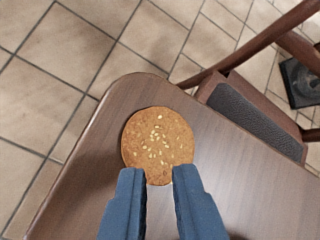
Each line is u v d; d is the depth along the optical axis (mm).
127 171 92
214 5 1184
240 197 154
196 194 75
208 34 1138
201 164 146
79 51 867
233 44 1197
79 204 114
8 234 697
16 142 741
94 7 917
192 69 1066
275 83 1282
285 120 606
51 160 776
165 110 136
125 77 134
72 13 878
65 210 111
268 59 1289
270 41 426
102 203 118
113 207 72
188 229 62
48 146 777
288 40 423
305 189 181
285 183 173
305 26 1479
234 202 152
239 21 1241
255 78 1225
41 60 808
